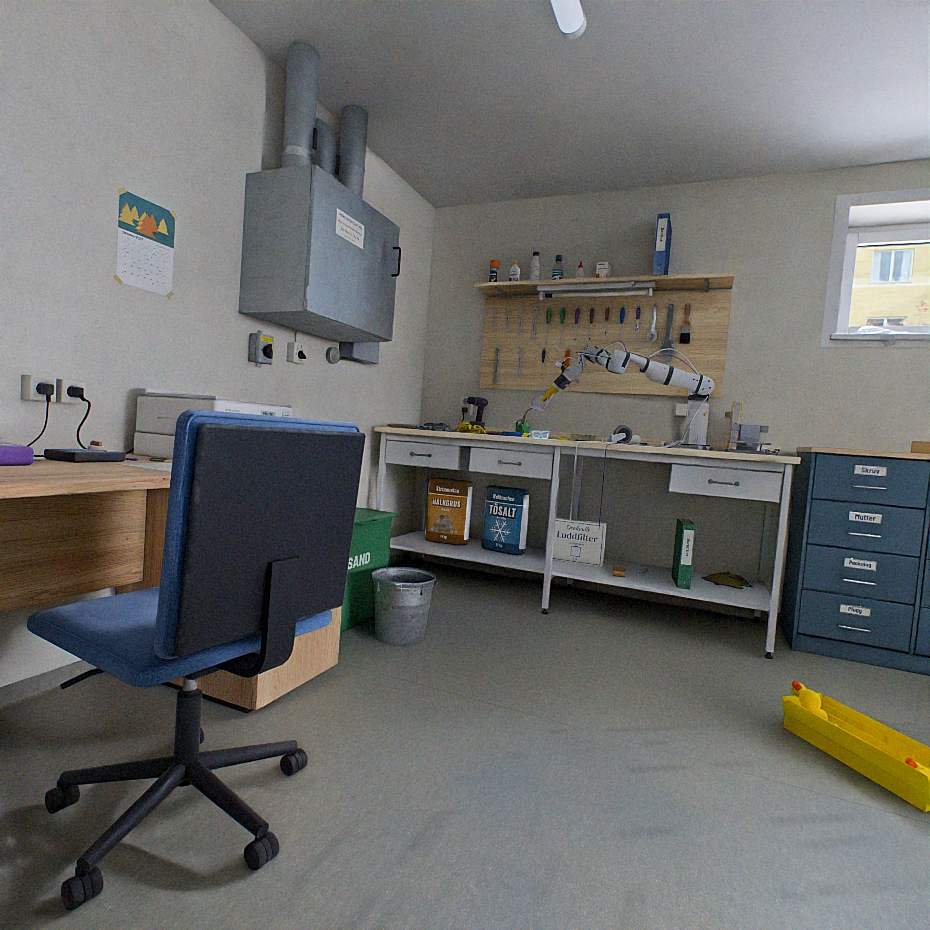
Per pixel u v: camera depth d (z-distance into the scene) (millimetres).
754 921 1080
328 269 2278
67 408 1732
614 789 1463
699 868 1207
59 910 993
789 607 2779
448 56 2267
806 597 2602
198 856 1138
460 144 2947
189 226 2071
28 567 1522
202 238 2127
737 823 1364
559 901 1093
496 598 3120
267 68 2347
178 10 1955
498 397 3648
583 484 3441
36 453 1656
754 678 2265
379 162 3157
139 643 1024
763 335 3046
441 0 1977
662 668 2297
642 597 3313
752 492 2520
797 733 1821
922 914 1128
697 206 3164
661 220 2989
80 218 1718
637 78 2315
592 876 1162
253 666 1091
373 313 2606
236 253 2283
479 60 2277
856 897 1159
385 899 1067
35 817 1211
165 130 1950
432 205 3764
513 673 2139
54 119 1628
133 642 1030
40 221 1618
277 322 2479
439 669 2126
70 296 1711
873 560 2498
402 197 3414
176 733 1239
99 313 1797
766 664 2428
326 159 2482
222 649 1073
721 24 1991
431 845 1216
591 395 3413
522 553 3257
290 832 1223
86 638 1058
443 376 3801
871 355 2857
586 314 3388
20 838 1150
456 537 3395
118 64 1782
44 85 1597
